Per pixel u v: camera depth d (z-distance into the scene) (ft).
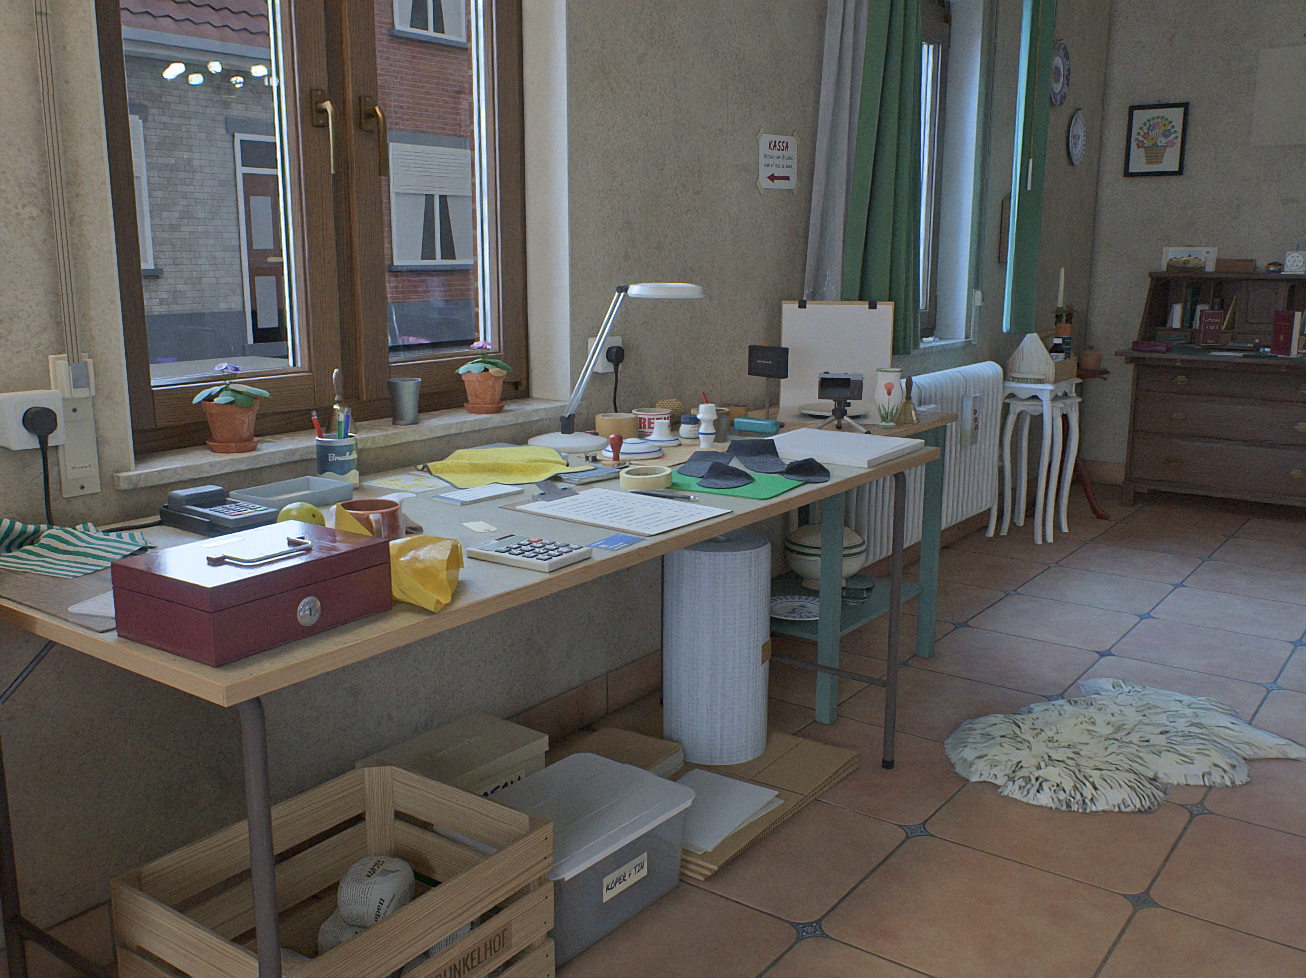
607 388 9.469
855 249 11.183
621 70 9.129
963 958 6.602
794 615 10.327
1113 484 19.708
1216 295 17.977
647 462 7.877
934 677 10.893
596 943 6.727
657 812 6.984
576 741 9.454
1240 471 17.092
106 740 6.347
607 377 9.452
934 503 11.091
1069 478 16.283
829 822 8.150
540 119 8.843
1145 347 16.748
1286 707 10.224
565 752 8.557
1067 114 17.526
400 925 5.267
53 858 6.187
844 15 11.329
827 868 7.548
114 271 6.068
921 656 11.430
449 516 6.352
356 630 4.478
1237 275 17.152
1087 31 17.798
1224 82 17.806
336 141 7.283
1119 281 19.151
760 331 11.253
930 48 14.639
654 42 9.416
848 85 11.341
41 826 6.113
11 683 5.898
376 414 8.134
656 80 9.496
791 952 6.651
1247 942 6.768
